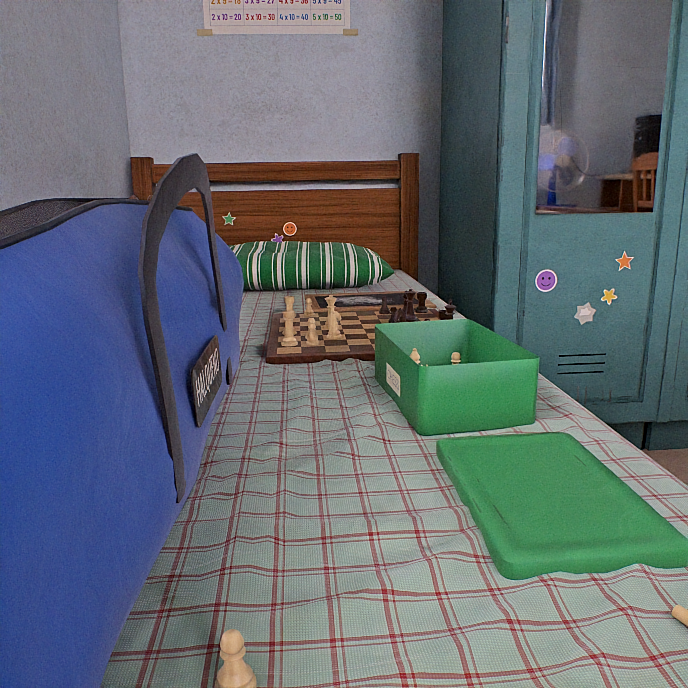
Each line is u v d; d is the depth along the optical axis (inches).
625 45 50.41
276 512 18.48
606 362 57.71
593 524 16.90
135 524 13.49
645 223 54.61
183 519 18.38
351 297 53.81
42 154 45.49
